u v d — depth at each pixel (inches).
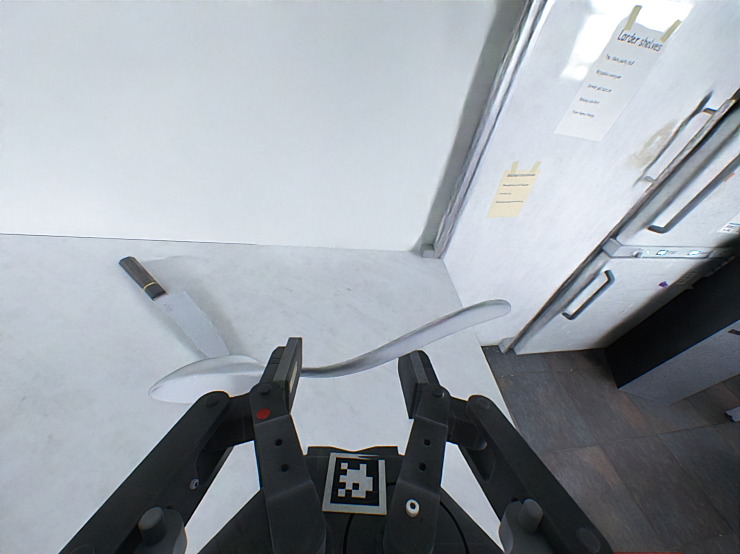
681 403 58.78
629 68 24.15
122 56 16.06
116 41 15.59
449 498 3.33
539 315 52.66
